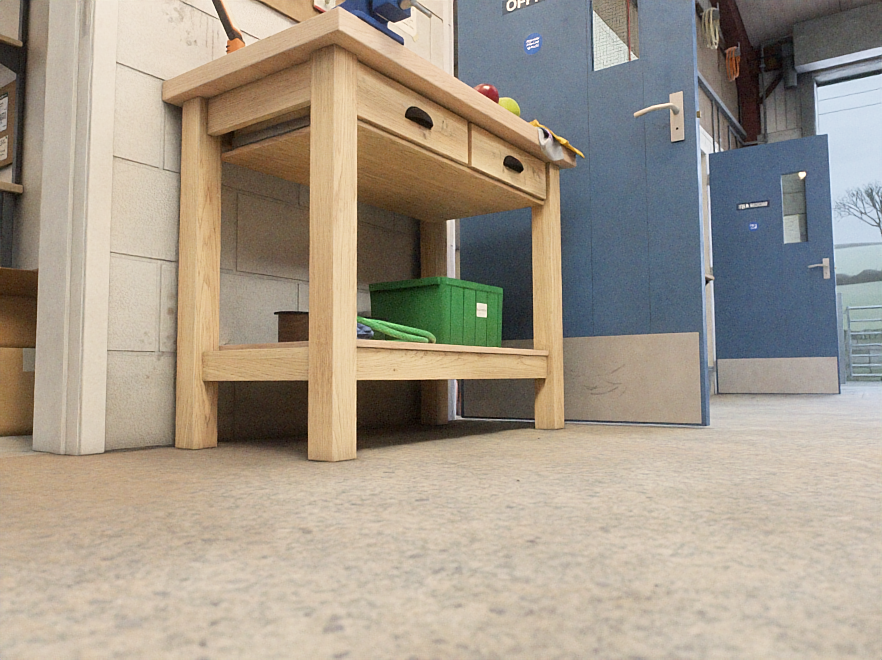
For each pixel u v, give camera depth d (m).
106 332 1.559
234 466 1.306
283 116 1.627
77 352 1.522
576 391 2.400
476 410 2.638
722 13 6.575
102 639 0.439
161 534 0.737
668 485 1.044
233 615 0.484
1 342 2.051
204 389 1.652
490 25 2.697
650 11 2.316
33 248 2.546
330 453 1.364
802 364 5.522
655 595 0.521
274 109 1.551
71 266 1.558
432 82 1.623
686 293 2.197
